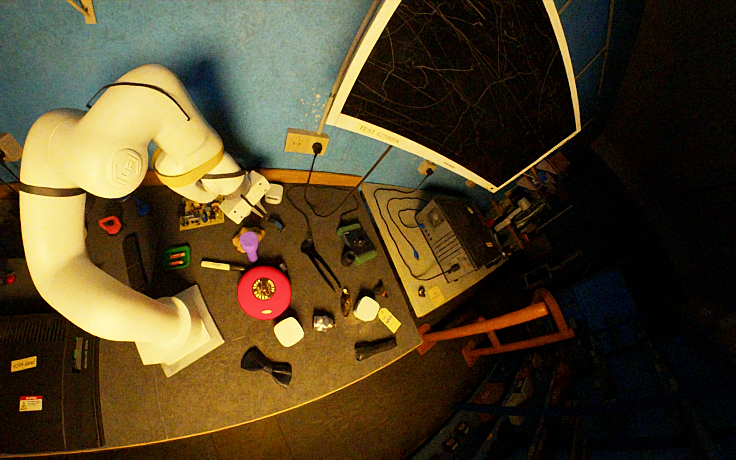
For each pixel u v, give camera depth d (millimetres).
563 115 222
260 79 335
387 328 553
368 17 278
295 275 505
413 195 1066
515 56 139
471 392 1316
